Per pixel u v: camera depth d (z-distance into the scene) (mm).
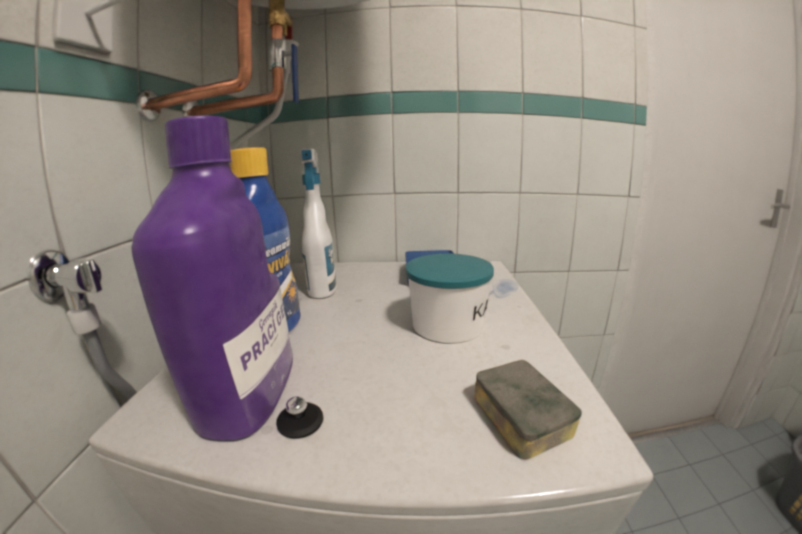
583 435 250
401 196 737
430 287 392
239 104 433
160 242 189
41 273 209
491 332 440
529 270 781
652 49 599
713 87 697
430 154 704
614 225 736
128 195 332
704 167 777
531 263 775
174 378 223
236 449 241
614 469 209
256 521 225
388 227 761
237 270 239
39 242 211
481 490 209
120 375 282
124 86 301
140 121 340
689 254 866
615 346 856
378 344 418
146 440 233
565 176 705
